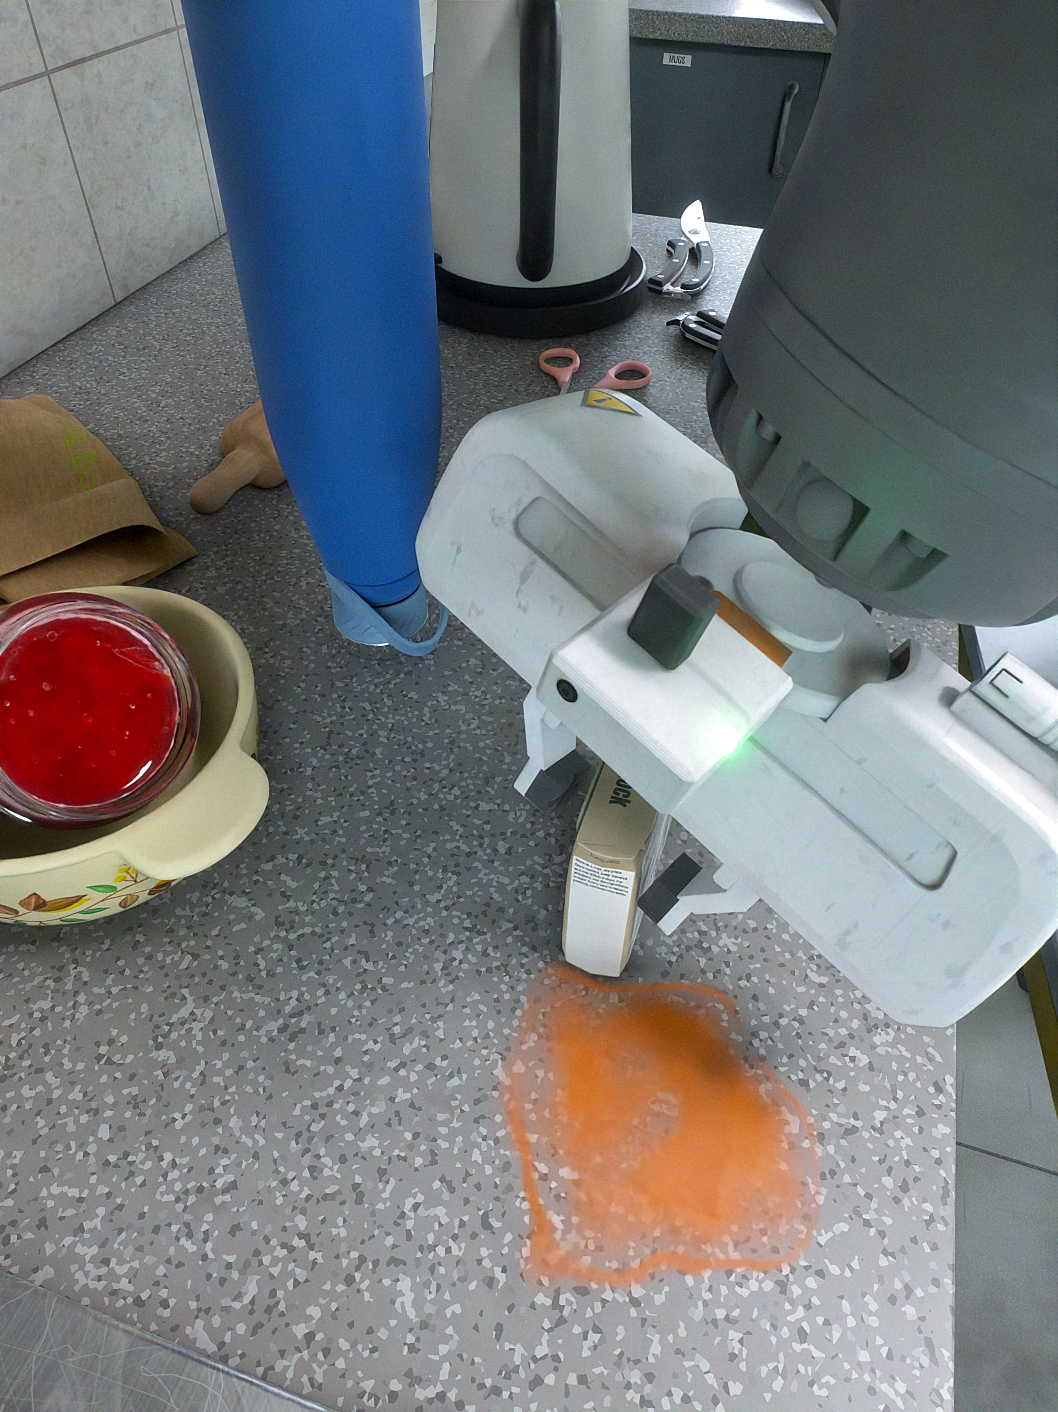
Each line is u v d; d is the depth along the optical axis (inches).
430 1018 12.65
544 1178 11.25
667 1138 11.57
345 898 13.95
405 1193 11.12
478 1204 11.04
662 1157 11.42
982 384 5.98
